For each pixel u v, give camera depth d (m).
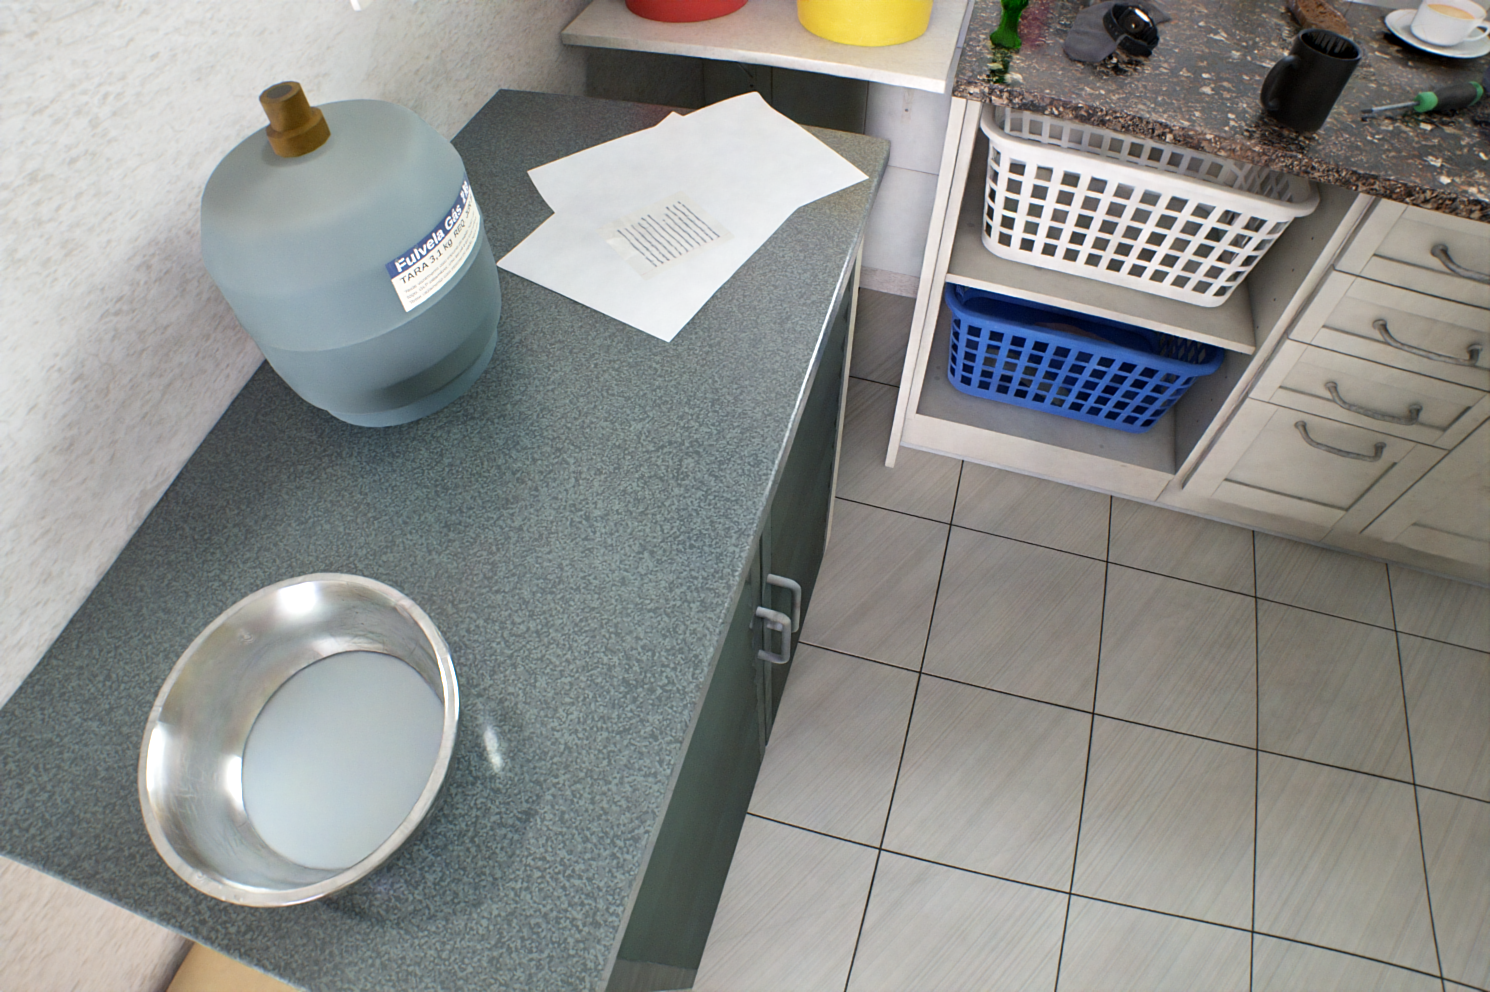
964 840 1.305
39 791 0.479
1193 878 1.254
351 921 0.444
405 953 0.435
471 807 0.486
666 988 0.862
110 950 0.644
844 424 1.789
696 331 0.711
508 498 0.615
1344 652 1.477
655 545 0.593
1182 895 1.239
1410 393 1.159
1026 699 1.442
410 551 0.589
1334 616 1.523
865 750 1.395
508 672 0.538
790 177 0.836
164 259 0.568
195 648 0.446
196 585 0.570
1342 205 0.991
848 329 1.068
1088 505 1.674
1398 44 1.068
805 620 1.533
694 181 0.831
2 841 0.462
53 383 0.504
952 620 1.531
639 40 1.021
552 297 0.737
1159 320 1.251
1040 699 1.442
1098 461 1.548
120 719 0.509
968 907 1.243
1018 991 1.167
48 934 0.584
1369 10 1.132
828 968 1.194
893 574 1.586
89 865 0.455
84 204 0.494
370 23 0.710
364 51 0.714
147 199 0.539
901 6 0.958
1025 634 1.514
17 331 0.472
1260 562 1.594
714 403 0.666
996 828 1.314
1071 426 1.578
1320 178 0.895
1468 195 0.849
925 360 1.464
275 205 0.489
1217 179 1.368
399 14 0.744
